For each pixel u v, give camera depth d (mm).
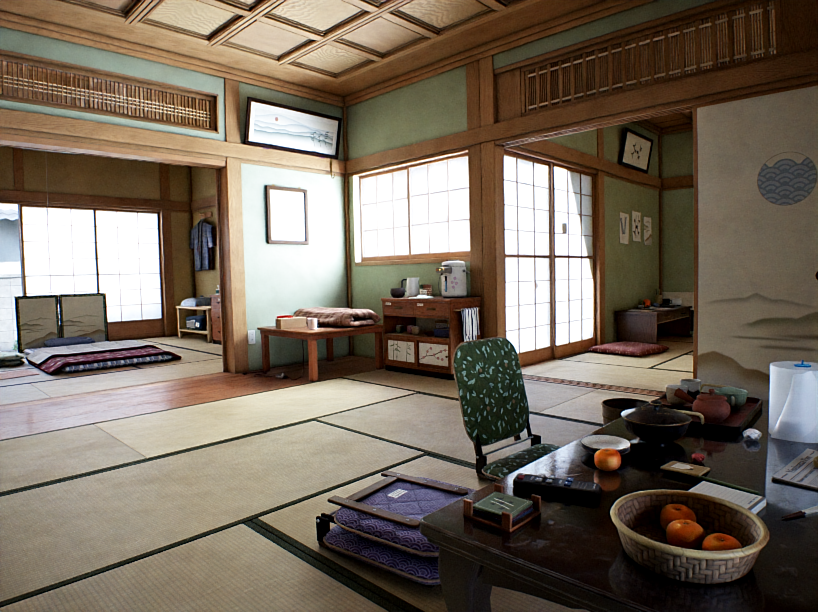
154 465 2449
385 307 4789
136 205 7688
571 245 5459
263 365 4902
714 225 3307
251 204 4907
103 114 3973
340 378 4507
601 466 1339
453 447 2646
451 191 4792
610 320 6058
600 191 5777
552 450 2339
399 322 4947
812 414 1478
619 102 3623
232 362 4841
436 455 2537
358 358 5577
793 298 3032
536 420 3088
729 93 3171
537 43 4055
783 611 752
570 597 882
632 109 3566
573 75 3923
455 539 1036
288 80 5061
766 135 3073
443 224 4878
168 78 4322
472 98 4494
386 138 5246
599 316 5831
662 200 7094
